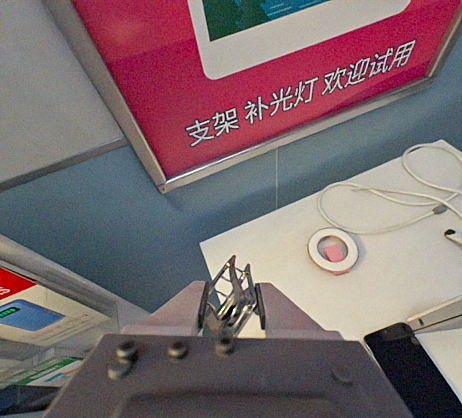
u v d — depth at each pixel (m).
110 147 0.337
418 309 0.390
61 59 0.250
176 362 0.076
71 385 0.068
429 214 0.466
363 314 0.397
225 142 0.400
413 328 0.369
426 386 0.332
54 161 0.324
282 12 0.288
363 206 0.506
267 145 0.424
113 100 0.279
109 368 0.071
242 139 0.409
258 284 0.150
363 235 0.471
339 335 0.102
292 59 0.336
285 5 0.284
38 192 0.347
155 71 0.284
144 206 0.446
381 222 0.481
